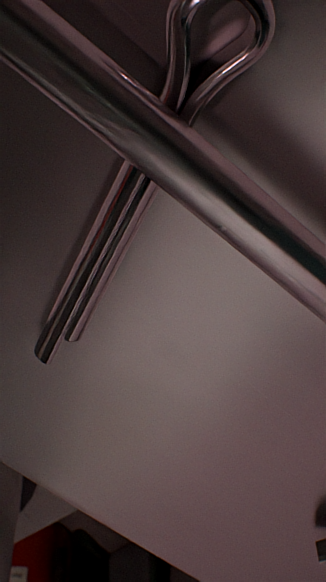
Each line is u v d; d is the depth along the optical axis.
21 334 0.164
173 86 0.129
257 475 0.189
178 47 0.125
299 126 0.140
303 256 0.134
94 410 0.176
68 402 0.175
